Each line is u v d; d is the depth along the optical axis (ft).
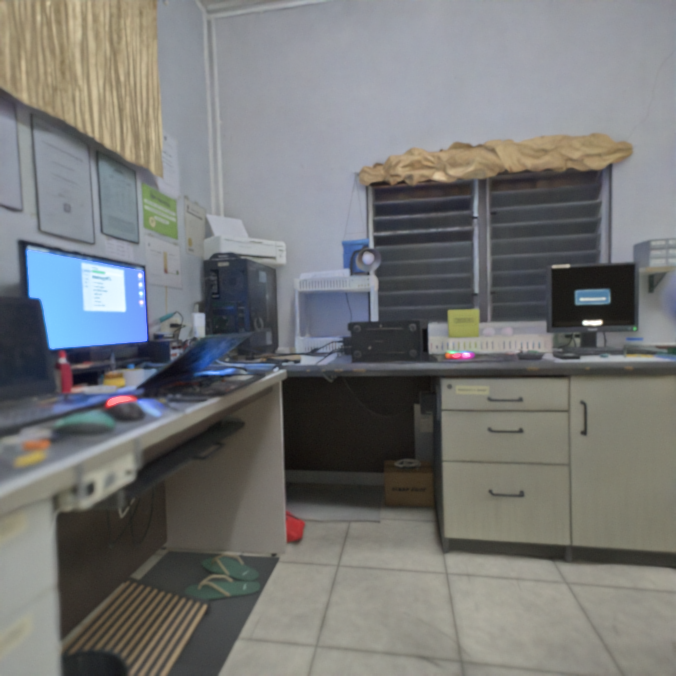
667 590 4.760
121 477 2.351
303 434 7.881
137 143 5.498
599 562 5.299
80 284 4.279
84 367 4.250
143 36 5.666
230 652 3.996
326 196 7.765
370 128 7.576
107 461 2.227
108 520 4.309
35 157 4.155
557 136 6.751
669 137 6.830
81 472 2.040
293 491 7.623
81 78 4.562
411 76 7.420
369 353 5.425
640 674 3.681
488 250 7.457
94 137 4.709
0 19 3.746
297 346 7.079
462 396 5.299
